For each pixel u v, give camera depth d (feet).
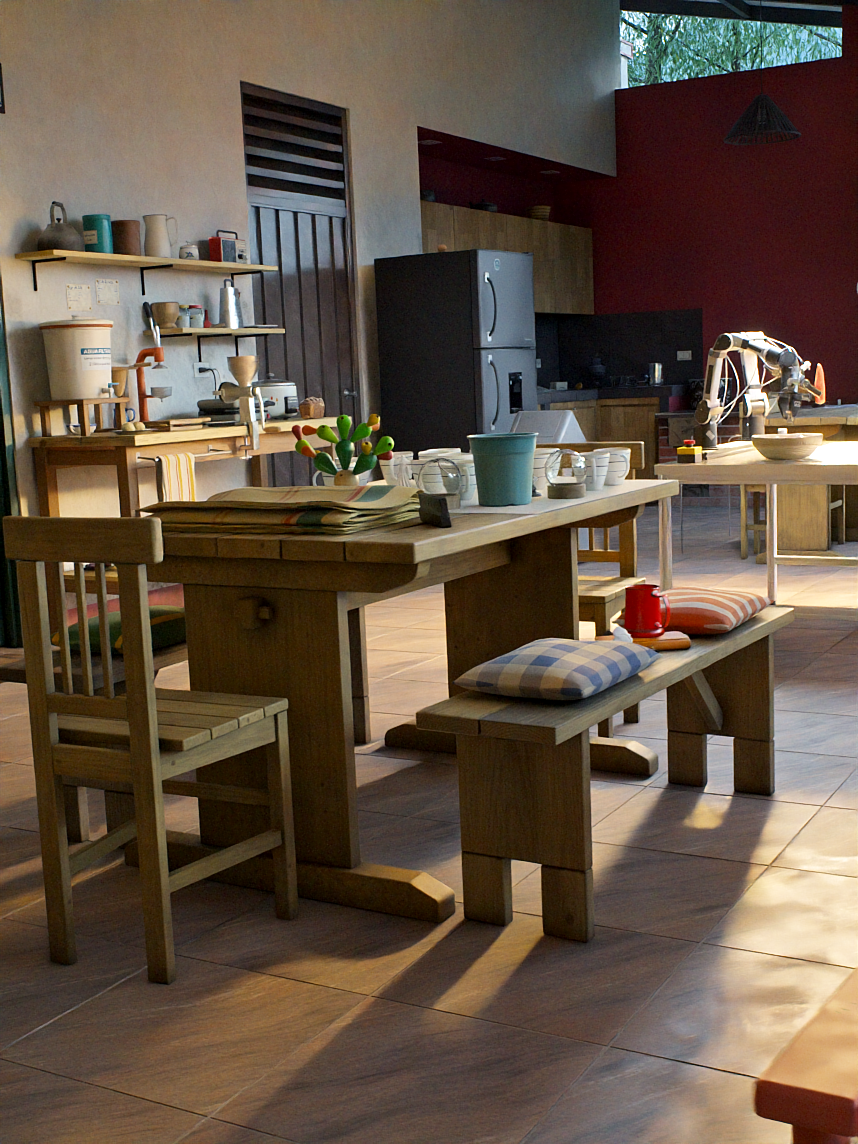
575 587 12.433
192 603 9.882
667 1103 6.809
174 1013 8.016
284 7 24.372
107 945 9.033
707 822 10.933
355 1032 7.688
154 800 8.226
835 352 35.296
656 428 35.932
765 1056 7.228
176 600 22.415
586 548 25.694
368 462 10.705
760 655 11.386
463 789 9.064
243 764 9.860
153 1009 8.079
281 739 9.151
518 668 8.858
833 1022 2.895
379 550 8.615
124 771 8.301
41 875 10.391
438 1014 7.861
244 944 8.955
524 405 26.960
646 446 36.135
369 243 26.991
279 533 9.337
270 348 24.575
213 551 9.285
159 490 18.977
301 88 24.889
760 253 35.850
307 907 9.537
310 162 25.374
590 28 35.626
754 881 9.665
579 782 8.595
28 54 19.317
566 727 8.275
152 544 7.985
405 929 9.085
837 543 26.870
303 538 8.975
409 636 19.236
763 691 11.417
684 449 16.736
